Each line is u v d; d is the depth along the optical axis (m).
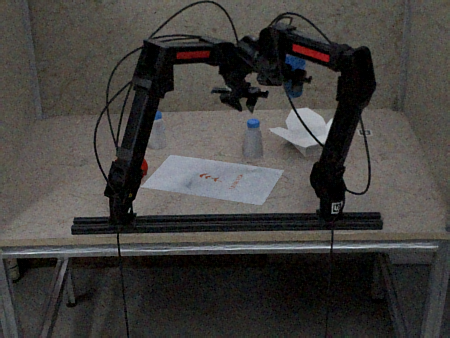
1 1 2.291
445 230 2.033
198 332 3.008
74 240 2.096
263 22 2.533
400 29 2.518
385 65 2.594
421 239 2.043
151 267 3.377
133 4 2.518
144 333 3.019
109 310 3.148
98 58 2.631
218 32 2.561
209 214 2.110
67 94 2.711
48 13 2.545
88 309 3.160
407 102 2.597
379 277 3.037
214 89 2.275
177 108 2.725
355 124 1.881
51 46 2.612
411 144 2.451
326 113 2.668
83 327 3.068
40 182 2.357
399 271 3.265
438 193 2.192
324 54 1.810
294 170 2.336
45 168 2.431
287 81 2.048
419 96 2.424
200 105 2.715
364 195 2.198
